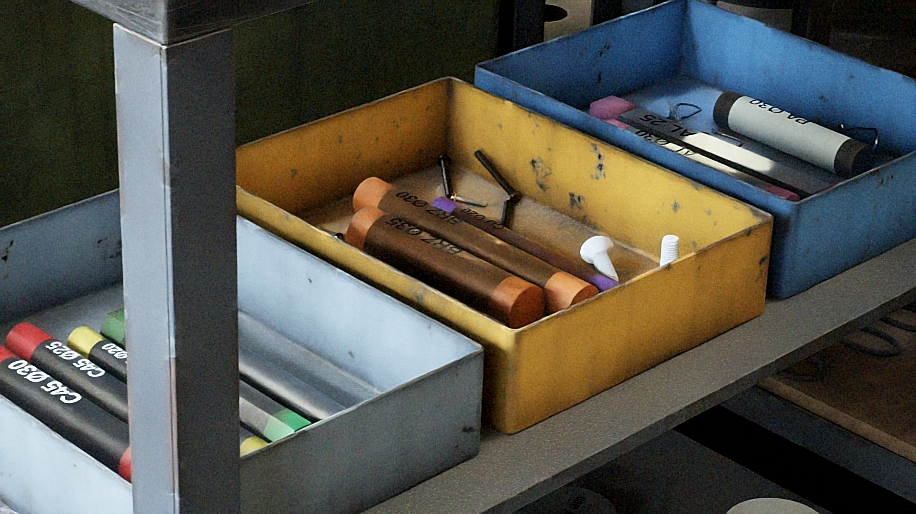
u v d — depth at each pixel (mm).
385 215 1570
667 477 1999
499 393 1377
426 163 1721
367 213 1573
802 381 2017
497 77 1710
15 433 1262
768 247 1512
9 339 1428
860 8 2638
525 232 1631
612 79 1849
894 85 1746
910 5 2653
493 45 1950
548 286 1505
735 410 2063
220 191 1062
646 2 1938
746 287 1510
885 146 1771
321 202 1655
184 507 1121
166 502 1126
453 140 1724
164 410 1100
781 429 2028
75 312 1501
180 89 1021
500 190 1693
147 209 1057
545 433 1391
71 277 1507
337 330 1434
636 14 1841
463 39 1919
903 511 2181
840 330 1531
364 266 1439
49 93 1622
